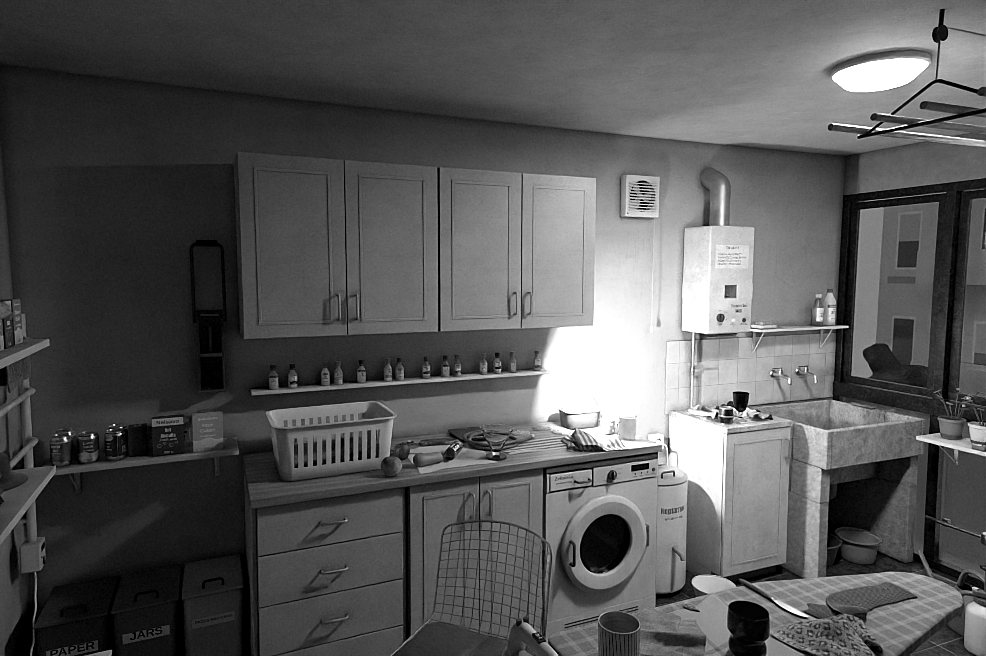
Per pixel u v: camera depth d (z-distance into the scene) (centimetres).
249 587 260.3
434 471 261.3
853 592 169.8
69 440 244.2
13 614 239.6
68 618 234.6
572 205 306.9
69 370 257.4
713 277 358.0
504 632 278.4
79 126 252.4
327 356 297.3
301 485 244.7
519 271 298.3
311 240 259.5
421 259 278.7
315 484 245.8
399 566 256.4
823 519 353.5
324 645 246.8
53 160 249.9
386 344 308.1
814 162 411.7
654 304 370.5
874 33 204.8
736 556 349.0
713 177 367.3
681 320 379.3
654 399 375.9
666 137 360.1
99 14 192.0
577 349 351.9
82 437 244.7
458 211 283.8
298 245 257.6
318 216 259.8
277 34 205.0
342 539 246.2
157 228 265.5
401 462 273.4
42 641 231.4
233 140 274.3
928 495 381.0
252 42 212.5
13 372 205.8
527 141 329.6
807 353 422.1
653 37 205.9
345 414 285.7
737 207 389.4
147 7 186.0
